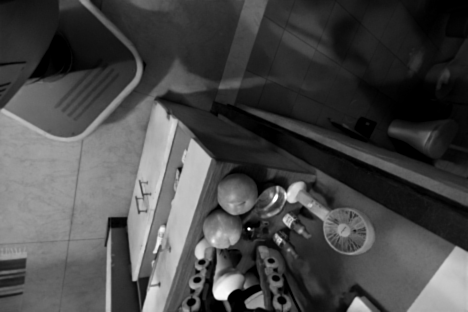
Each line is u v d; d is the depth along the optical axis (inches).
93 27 28.27
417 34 74.21
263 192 19.16
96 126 33.10
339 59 62.51
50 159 39.91
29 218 42.22
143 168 41.41
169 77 43.62
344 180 21.54
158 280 25.16
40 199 41.78
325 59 60.15
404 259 17.07
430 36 78.05
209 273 8.23
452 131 77.61
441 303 15.04
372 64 69.84
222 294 15.78
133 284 36.67
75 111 31.00
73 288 52.74
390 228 18.12
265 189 19.23
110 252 41.21
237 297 15.27
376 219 19.08
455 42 87.30
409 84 84.23
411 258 16.72
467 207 16.88
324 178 23.86
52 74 26.42
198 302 6.94
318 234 23.59
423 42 77.57
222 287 15.72
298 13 50.91
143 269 36.56
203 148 19.93
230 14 44.13
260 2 45.87
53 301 51.68
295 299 24.94
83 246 49.60
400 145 101.17
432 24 75.80
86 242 49.55
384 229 18.47
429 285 15.67
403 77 80.54
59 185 42.32
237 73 49.88
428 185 20.80
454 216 14.79
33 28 7.85
